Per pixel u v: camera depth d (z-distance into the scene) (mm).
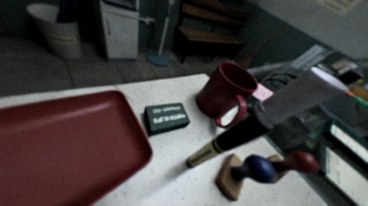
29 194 116
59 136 147
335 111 547
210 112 246
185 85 298
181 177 168
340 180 275
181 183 164
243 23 2774
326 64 2042
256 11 2659
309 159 183
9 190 114
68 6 998
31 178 122
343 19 1937
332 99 640
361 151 396
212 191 173
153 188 150
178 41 2210
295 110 282
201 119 246
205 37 2088
